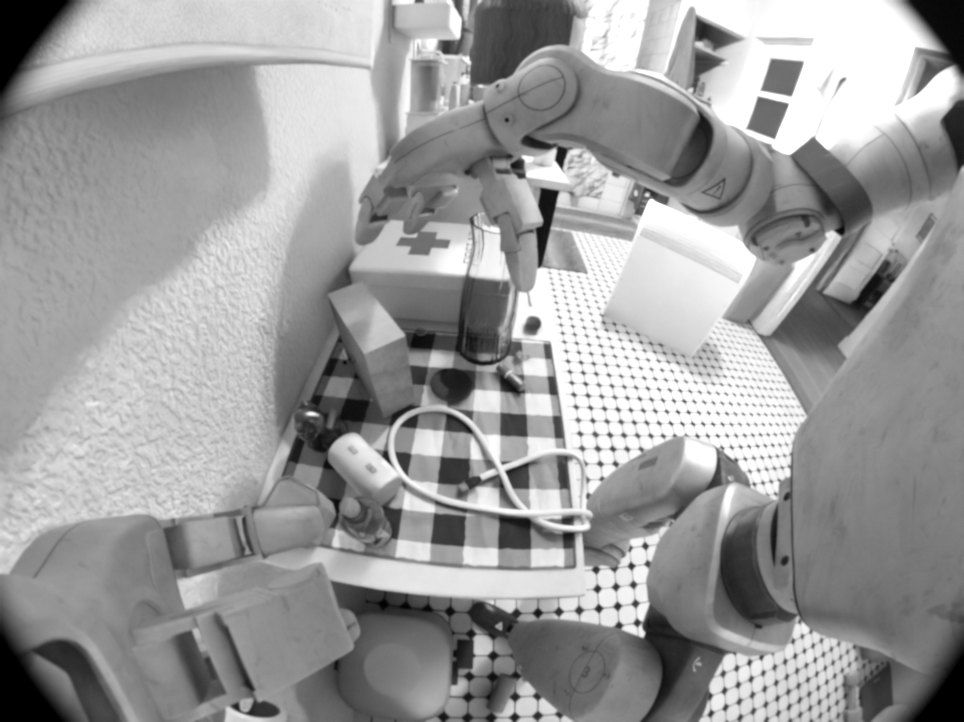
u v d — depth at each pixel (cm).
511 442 37.6
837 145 10.5
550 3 26.8
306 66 24.2
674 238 115.6
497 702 50.0
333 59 17.5
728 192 13.4
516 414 40.3
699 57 174.1
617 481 37.8
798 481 11.9
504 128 14.6
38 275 6.2
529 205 19.3
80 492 8.8
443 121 15.8
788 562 11.0
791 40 88.4
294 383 37.8
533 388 43.4
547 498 33.1
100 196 8.9
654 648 17.5
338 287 48.8
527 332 51.2
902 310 7.3
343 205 45.0
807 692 40.2
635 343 146.9
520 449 37.0
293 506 12.6
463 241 50.9
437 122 15.9
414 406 39.6
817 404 13.1
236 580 22.9
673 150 11.5
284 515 11.9
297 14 11.3
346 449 29.8
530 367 46.0
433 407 39.0
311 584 7.0
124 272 12.2
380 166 54.7
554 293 167.2
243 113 18.6
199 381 20.8
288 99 23.8
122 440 12.7
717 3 108.0
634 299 143.2
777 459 106.5
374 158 53.2
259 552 10.7
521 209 18.5
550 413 40.9
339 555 26.6
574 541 30.0
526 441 37.8
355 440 31.1
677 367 138.9
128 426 13.3
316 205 36.7
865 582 5.1
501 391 42.6
